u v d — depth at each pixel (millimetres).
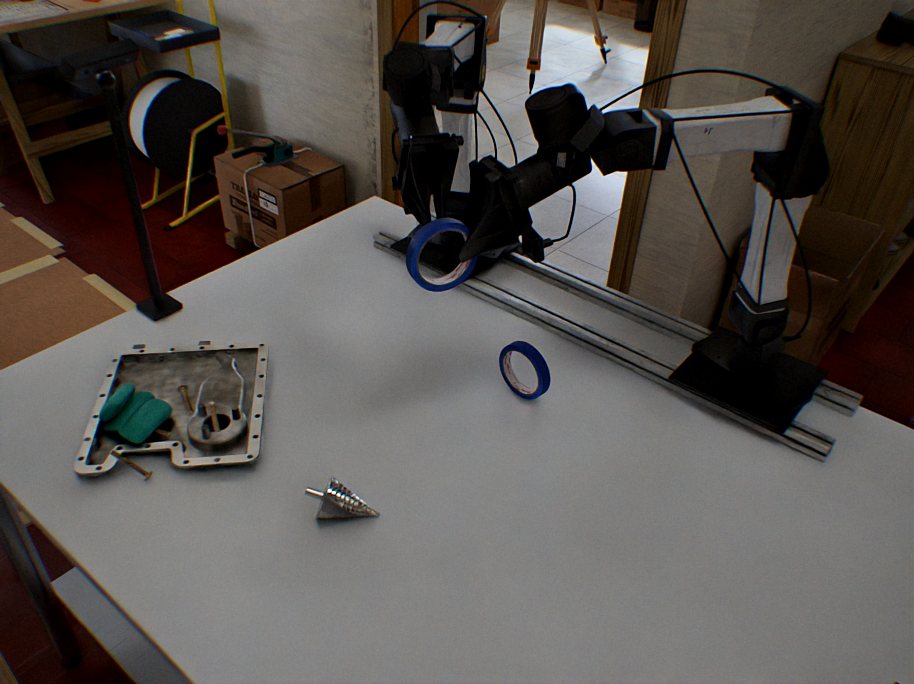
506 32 5634
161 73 3047
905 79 2283
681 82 1955
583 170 994
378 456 1160
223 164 2891
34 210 3254
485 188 964
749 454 1189
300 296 1495
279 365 1324
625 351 1338
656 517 1083
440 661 900
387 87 1010
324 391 1274
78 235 3100
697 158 2018
